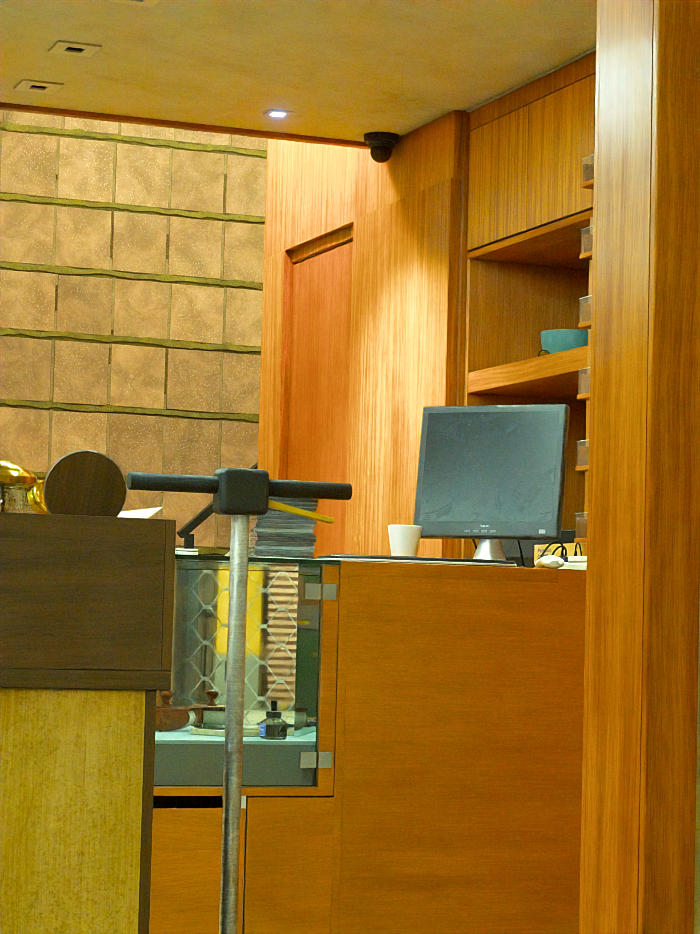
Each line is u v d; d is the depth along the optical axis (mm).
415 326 6836
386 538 6966
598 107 2535
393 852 5032
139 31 5867
